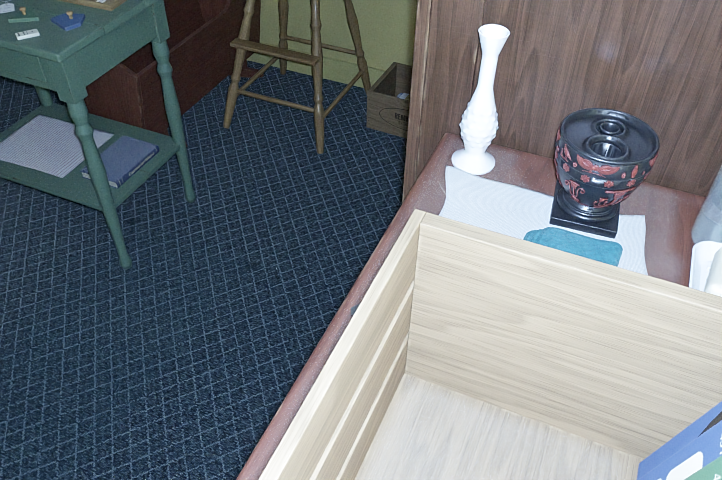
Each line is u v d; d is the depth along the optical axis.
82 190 1.918
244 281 1.998
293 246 2.111
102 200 1.833
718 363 0.501
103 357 1.788
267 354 1.805
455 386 0.650
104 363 1.774
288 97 2.753
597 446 0.615
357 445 0.555
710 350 0.497
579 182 0.785
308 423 0.401
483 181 0.912
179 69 2.351
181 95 2.430
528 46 0.877
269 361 1.788
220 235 2.142
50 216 2.194
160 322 1.878
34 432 1.623
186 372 1.758
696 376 0.518
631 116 0.814
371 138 2.550
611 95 0.874
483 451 0.609
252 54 2.938
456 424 0.629
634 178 0.764
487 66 0.834
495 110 0.877
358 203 2.270
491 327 0.576
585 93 0.887
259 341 1.836
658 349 0.516
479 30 0.812
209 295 1.955
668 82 0.835
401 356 0.628
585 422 0.606
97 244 2.102
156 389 1.718
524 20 0.858
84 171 1.943
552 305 0.532
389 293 0.504
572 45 0.853
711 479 0.455
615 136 0.792
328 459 0.474
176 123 2.036
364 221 2.204
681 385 0.530
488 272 0.537
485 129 0.881
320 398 0.413
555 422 0.623
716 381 0.513
